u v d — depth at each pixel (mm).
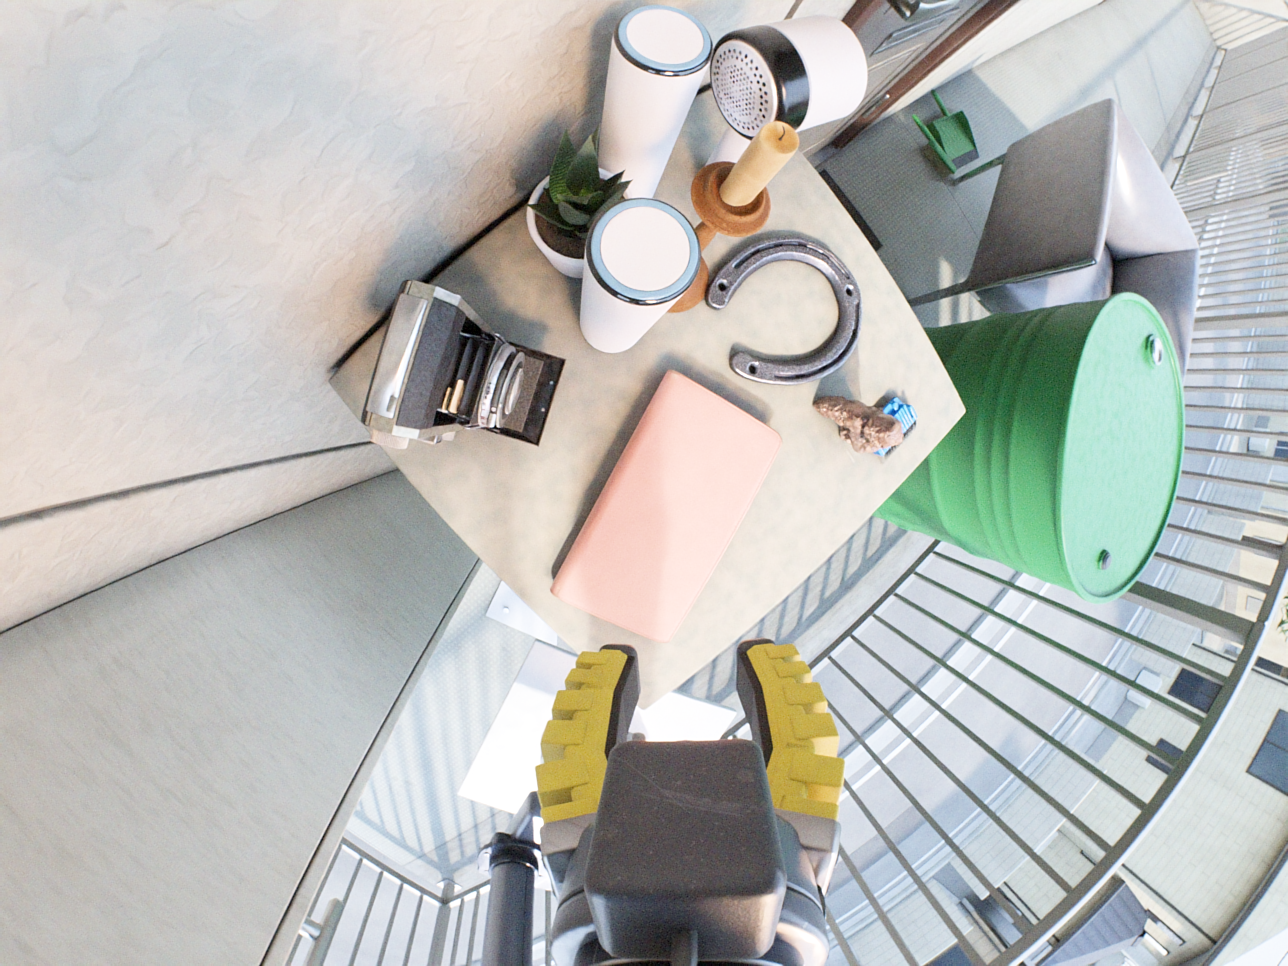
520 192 293
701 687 1452
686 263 167
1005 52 1288
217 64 69
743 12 223
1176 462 585
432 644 562
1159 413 551
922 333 357
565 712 115
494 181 255
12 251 51
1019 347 616
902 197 1315
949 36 648
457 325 209
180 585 271
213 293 144
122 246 87
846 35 152
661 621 335
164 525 239
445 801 1388
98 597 192
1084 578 557
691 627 362
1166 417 558
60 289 74
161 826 139
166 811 149
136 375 133
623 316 193
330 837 238
